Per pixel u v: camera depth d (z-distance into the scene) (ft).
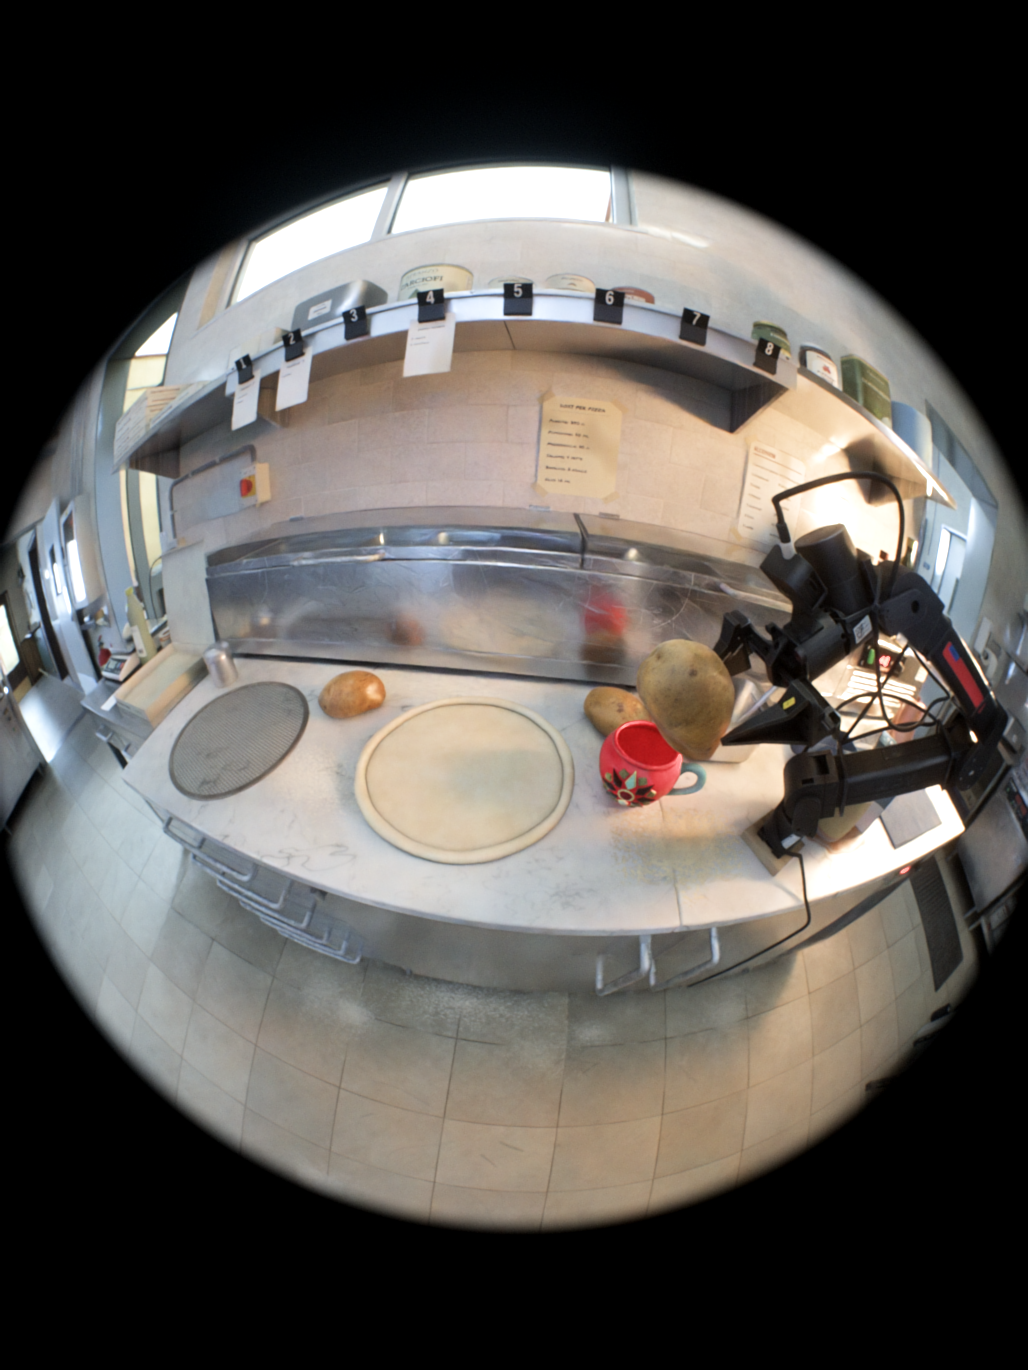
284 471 2.449
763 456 2.052
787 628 0.801
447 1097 1.641
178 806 1.164
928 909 2.057
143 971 1.335
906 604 0.523
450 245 0.997
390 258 1.030
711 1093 1.395
